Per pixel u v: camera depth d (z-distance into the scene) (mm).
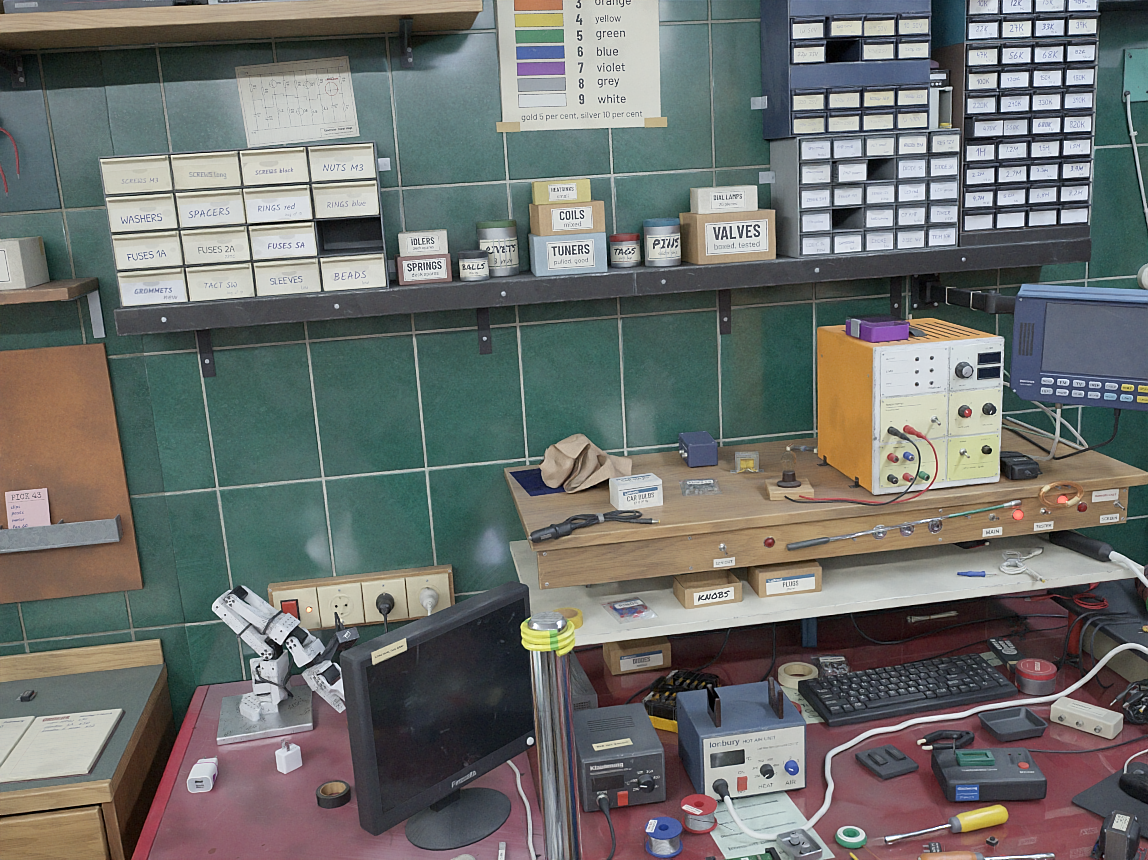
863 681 2011
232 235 1871
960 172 2056
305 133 2001
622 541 1793
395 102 2015
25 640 2140
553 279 1966
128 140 1959
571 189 1972
